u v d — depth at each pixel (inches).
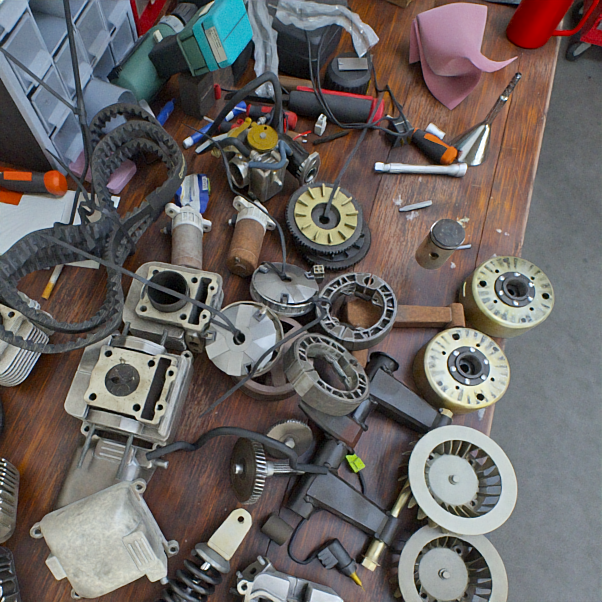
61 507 15.66
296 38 22.39
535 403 55.79
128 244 19.85
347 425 16.77
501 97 19.84
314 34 22.20
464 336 18.34
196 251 19.25
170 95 23.90
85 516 14.48
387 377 17.57
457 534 15.98
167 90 24.00
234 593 15.76
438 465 16.65
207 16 18.00
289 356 15.78
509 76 24.57
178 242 19.19
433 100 24.00
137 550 14.44
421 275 20.68
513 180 22.43
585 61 73.93
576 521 51.48
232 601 16.39
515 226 21.58
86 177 21.66
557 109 70.67
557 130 69.37
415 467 15.85
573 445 54.21
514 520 51.43
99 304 20.03
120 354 15.85
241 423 18.44
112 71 21.59
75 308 19.96
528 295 18.75
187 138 22.47
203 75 21.58
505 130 23.41
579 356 57.81
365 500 16.31
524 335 58.64
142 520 15.22
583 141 68.74
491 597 15.44
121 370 15.82
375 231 21.39
